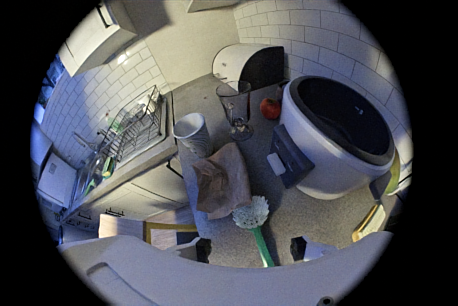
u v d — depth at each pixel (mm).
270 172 249
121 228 262
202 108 465
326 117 220
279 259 140
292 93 142
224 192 243
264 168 258
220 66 524
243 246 175
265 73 402
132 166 383
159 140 414
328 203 167
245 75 388
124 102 632
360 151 67
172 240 943
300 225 167
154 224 310
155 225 312
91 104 474
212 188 230
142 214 860
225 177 258
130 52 410
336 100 171
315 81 168
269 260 136
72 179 552
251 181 249
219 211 217
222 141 335
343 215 136
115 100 581
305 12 137
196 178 288
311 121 107
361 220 104
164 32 416
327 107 201
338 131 194
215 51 639
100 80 414
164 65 592
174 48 529
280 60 365
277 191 221
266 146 289
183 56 596
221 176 250
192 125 288
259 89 456
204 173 227
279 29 300
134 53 430
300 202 192
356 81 158
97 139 682
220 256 171
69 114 369
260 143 299
